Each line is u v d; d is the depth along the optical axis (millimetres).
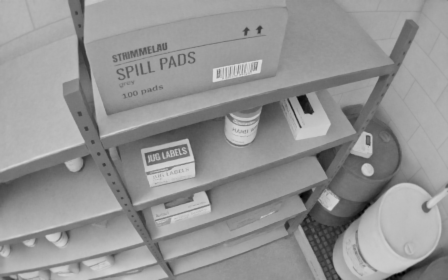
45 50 837
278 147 1145
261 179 1500
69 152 663
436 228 1508
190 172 1023
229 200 1432
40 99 727
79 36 860
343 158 1370
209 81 738
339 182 1804
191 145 1129
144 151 975
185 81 711
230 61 708
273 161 1113
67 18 829
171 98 740
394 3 1306
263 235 2241
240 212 1408
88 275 1536
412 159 1888
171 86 708
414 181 1908
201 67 693
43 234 922
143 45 587
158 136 1141
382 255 1502
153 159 961
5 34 741
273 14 631
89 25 556
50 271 1509
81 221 945
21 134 664
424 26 1448
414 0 1325
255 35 666
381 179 1654
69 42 856
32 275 1318
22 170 636
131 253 1641
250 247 2187
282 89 785
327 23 967
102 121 699
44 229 907
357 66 858
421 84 1637
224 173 1076
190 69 686
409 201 1605
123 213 1004
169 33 586
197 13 588
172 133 1152
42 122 687
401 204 1594
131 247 1295
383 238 1461
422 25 1460
